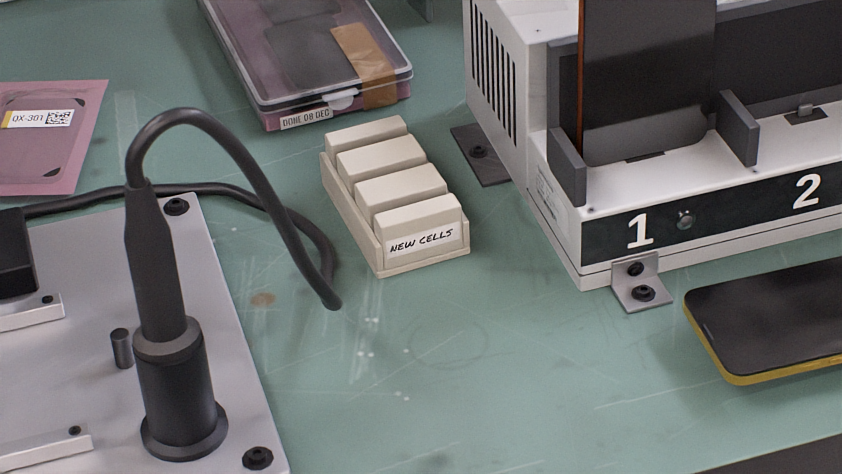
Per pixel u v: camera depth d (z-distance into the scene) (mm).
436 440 800
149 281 729
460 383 830
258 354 854
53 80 1064
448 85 1038
